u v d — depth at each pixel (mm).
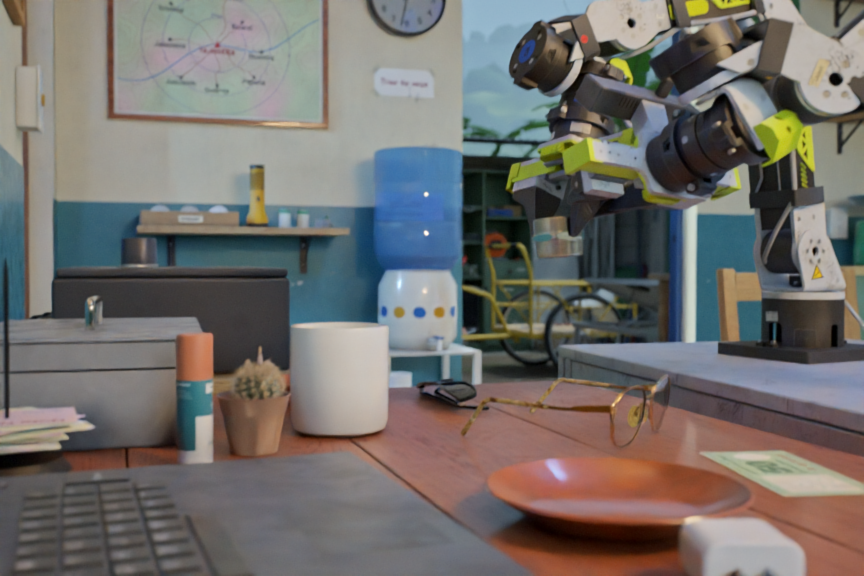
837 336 1100
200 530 427
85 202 2706
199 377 635
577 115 936
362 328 741
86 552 395
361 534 425
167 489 509
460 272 3071
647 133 813
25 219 2546
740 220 3403
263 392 673
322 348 735
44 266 2585
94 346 691
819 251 1100
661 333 4025
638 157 797
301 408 746
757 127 719
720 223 3377
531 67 921
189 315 1209
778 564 384
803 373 963
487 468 635
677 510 511
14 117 1604
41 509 463
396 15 2955
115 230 2734
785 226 1102
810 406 770
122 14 2720
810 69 714
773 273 1155
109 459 664
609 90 809
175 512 458
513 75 947
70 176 2694
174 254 2784
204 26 2793
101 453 684
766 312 1130
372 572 374
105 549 403
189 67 2782
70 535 419
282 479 533
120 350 696
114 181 2732
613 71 945
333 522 445
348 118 2944
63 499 483
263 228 2670
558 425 802
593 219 9307
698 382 936
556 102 11342
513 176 1021
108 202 2726
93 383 692
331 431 737
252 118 2843
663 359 1098
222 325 1222
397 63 2989
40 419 605
